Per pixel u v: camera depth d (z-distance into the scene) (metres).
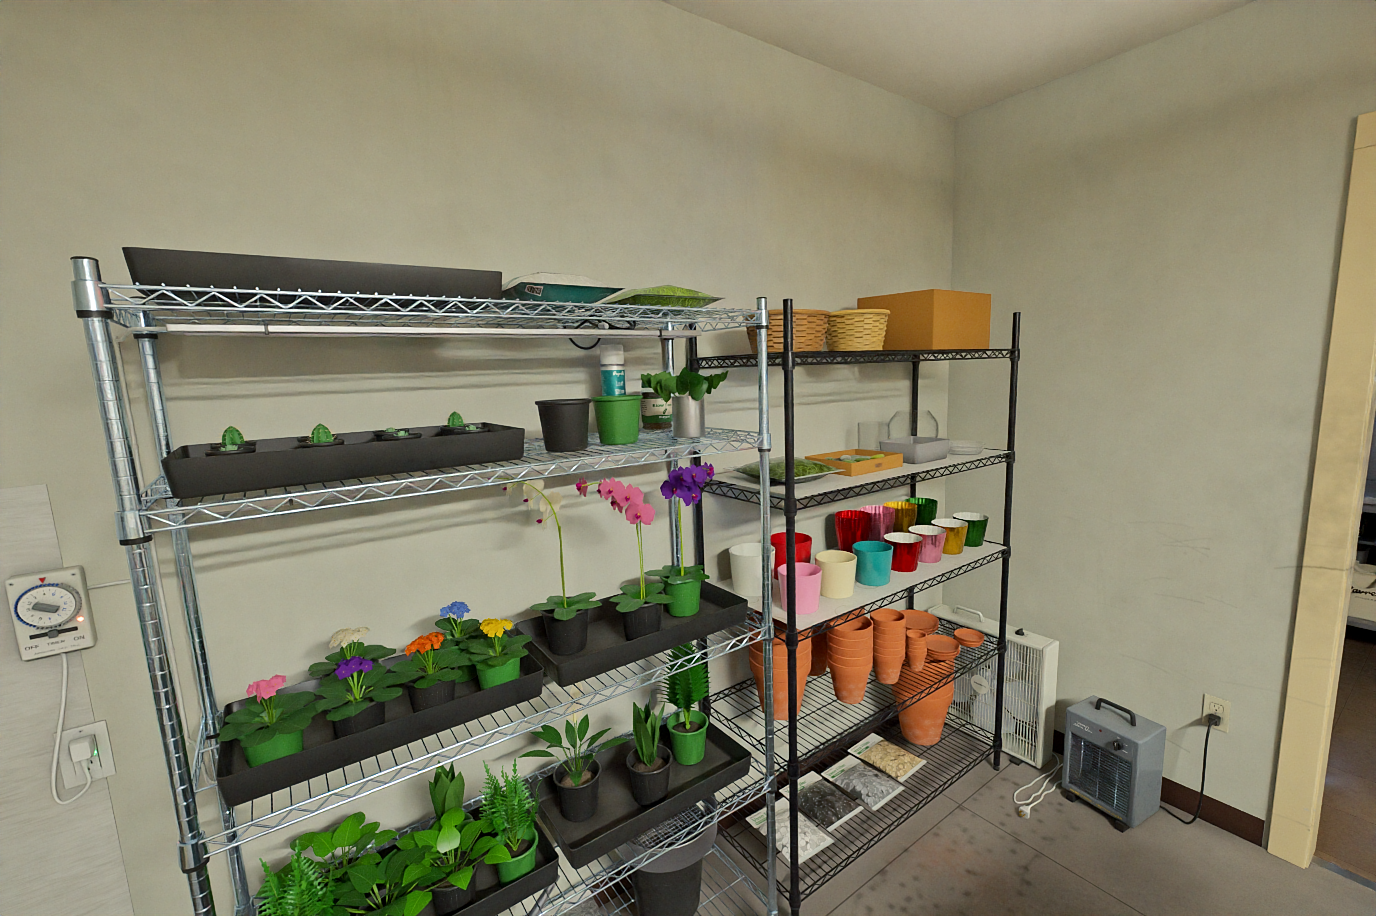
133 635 1.148
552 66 1.512
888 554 1.890
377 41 1.285
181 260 0.862
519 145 1.483
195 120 1.126
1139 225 2.070
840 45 1.939
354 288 0.992
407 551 1.424
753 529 2.089
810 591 1.694
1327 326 1.735
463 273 1.085
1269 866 1.921
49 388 1.049
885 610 2.100
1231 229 1.879
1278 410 1.840
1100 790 2.201
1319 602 1.805
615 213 1.656
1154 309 2.063
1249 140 1.822
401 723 1.065
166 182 1.111
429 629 1.473
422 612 1.459
